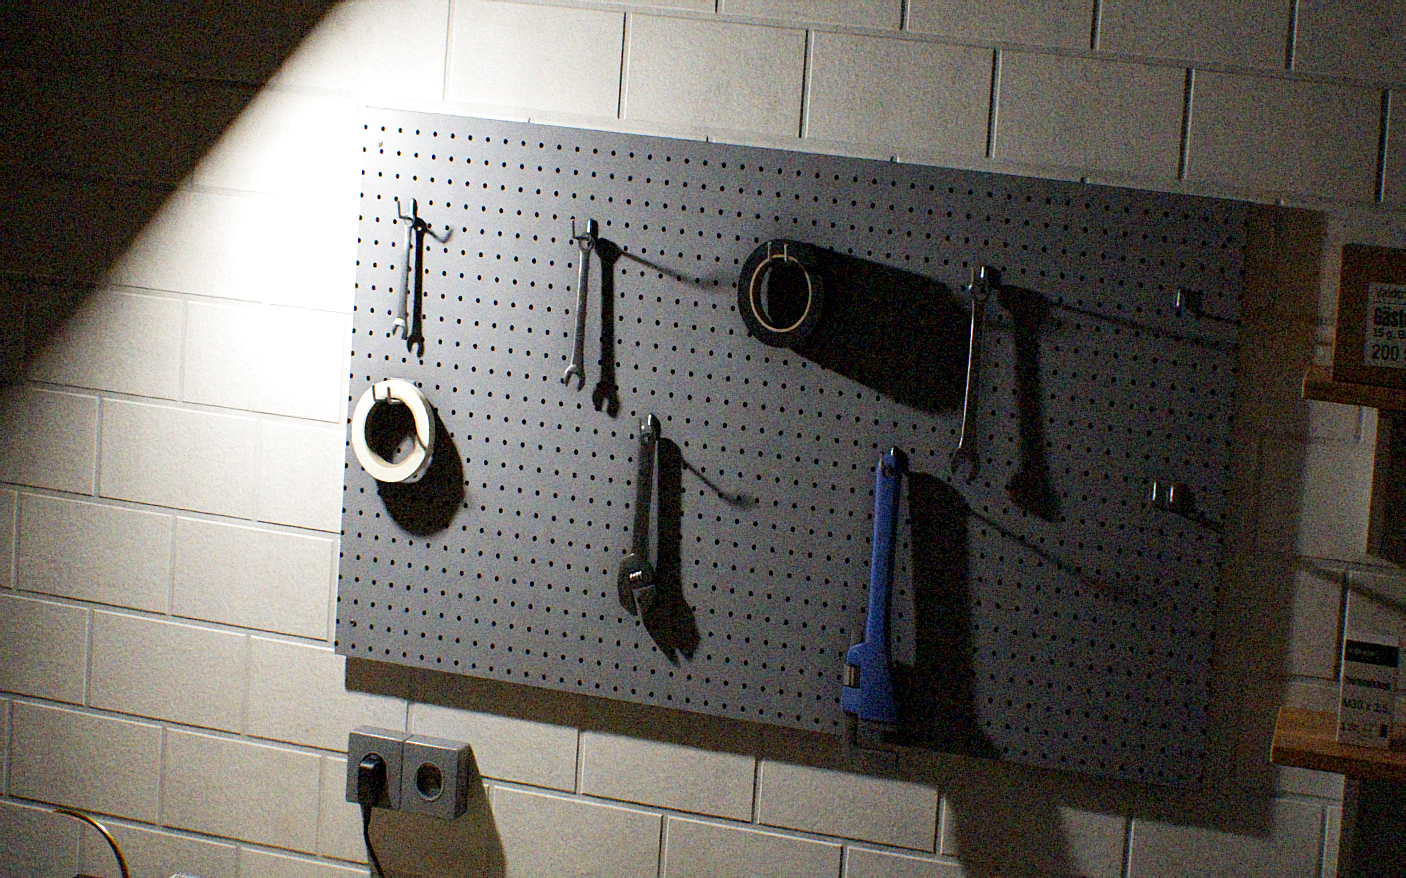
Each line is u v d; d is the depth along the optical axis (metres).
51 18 3.817
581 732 3.682
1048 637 3.490
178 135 3.778
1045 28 3.465
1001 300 3.479
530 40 3.640
